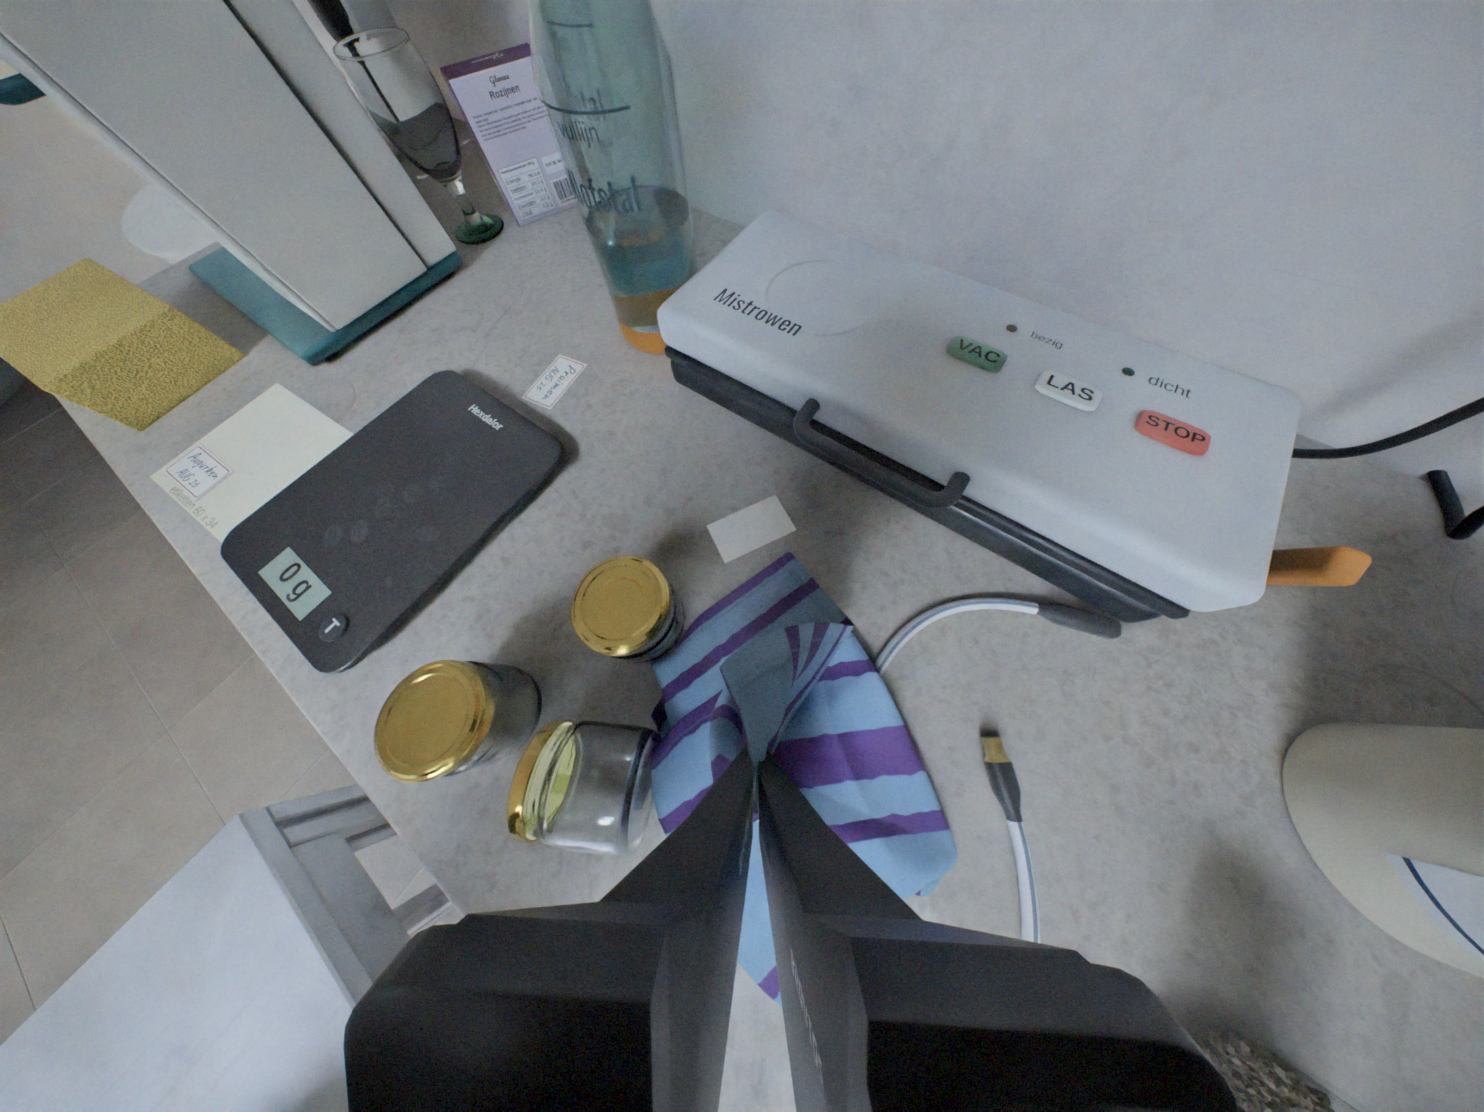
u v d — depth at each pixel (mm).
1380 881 173
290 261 315
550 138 407
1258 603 246
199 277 414
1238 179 228
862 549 273
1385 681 225
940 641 245
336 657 241
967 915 193
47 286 355
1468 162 187
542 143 406
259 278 403
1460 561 250
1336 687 225
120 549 1360
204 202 269
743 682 108
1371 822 175
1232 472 195
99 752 1094
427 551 268
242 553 275
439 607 270
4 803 1052
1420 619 237
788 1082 173
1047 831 204
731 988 69
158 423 354
